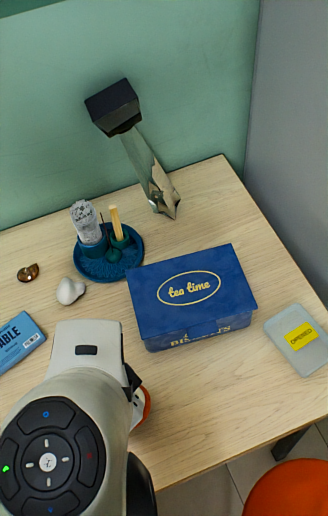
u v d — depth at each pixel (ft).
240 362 2.485
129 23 2.341
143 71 2.592
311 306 2.633
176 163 3.286
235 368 2.469
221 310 2.386
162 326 2.363
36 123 2.595
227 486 4.310
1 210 3.010
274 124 2.859
